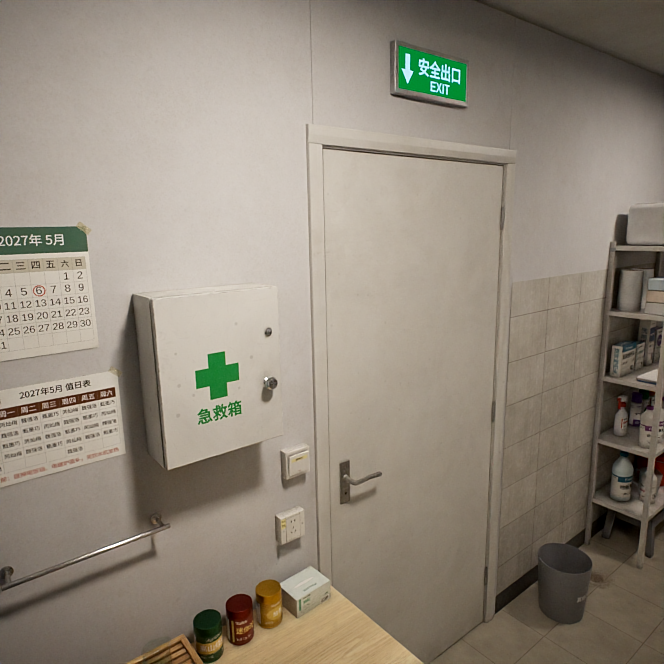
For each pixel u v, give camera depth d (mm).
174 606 1397
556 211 2309
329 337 1600
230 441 1278
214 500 1427
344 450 1711
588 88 2326
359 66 1519
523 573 2607
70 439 1167
